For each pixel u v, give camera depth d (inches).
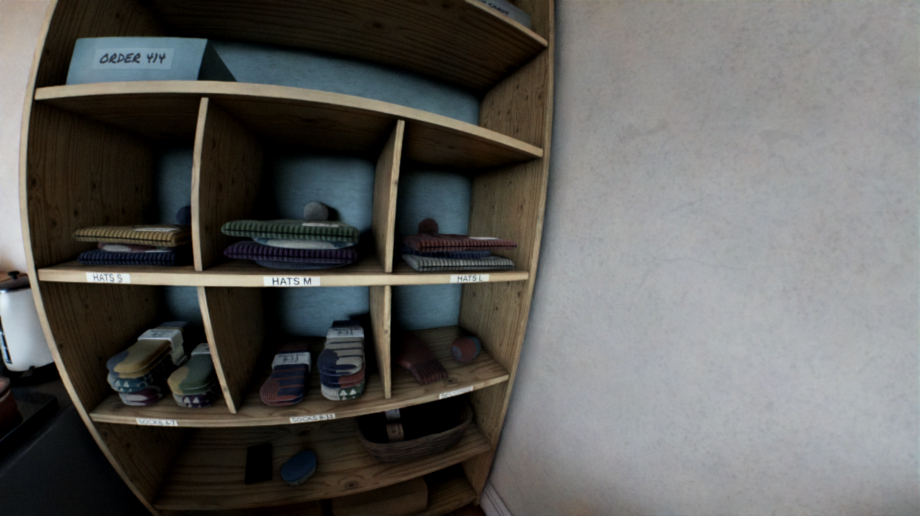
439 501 24.06
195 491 10.26
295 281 11.94
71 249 5.93
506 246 19.01
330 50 18.28
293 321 22.44
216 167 10.45
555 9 16.90
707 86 8.09
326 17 13.73
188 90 7.16
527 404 21.27
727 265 8.26
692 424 8.60
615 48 12.63
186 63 7.25
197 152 8.56
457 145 18.10
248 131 13.83
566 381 17.39
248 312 16.03
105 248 6.78
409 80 23.08
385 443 18.48
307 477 15.95
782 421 4.82
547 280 20.16
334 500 18.06
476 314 27.83
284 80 17.44
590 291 16.15
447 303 30.93
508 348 22.10
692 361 9.39
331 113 12.28
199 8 9.00
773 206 6.24
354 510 18.00
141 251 8.23
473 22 14.91
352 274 13.61
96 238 6.29
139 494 6.60
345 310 25.00
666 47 9.50
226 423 10.62
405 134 16.21
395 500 19.96
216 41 13.08
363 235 24.52
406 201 25.97
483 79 23.71
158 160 13.22
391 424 22.40
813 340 4.47
